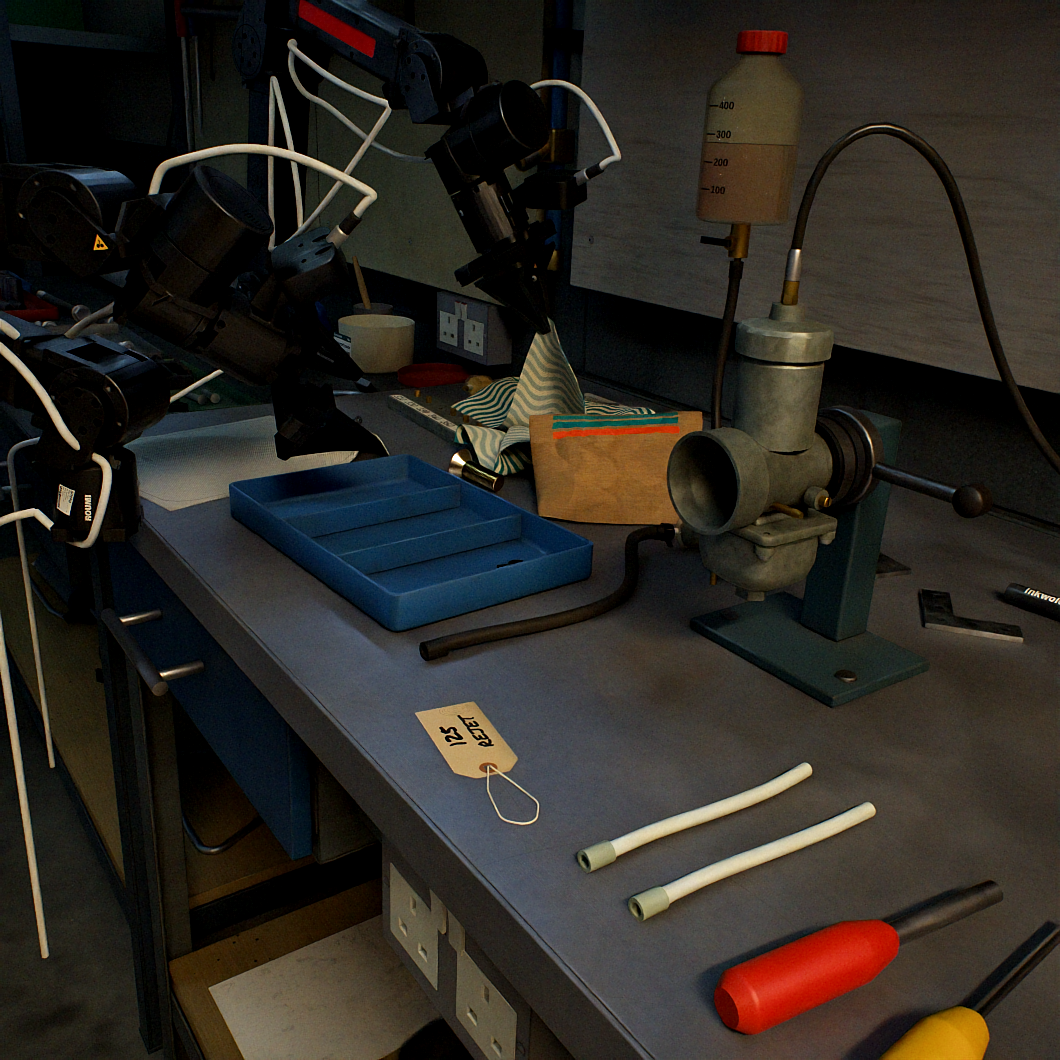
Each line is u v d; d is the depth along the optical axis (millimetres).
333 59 1763
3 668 839
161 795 1231
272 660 628
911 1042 355
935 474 988
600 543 826
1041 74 814
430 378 1558
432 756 536
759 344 548
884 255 953
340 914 1391
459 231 1533
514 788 513
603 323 1352
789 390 552
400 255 1691
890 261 949
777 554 576
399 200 1663
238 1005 1242
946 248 902
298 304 740
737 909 440
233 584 724
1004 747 569
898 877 464
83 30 2319
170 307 711
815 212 1007
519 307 1036
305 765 702
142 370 769
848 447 592
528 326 1491
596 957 411
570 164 1353
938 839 491
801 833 479
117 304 735
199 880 1442
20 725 2186
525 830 483
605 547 818
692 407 1242
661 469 886
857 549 639
